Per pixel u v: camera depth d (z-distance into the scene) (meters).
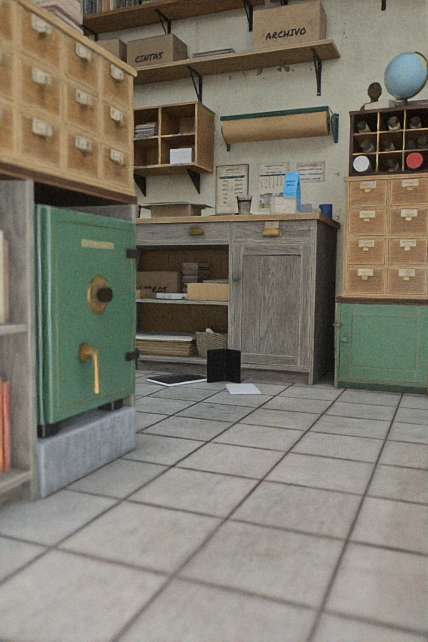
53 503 1.417
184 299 3.417
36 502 1.422
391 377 2.841
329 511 1.389
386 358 2.852
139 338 3.485
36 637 0.889
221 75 3.715
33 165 1.382
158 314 4.008
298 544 1.214
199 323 3.893
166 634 0.902
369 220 2.835
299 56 3.404
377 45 3.337
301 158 3.555
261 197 3.668
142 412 2.379
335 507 1.414
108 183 1.690
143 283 3.768
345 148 3.450
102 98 1.650
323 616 0.955
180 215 3.363
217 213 3.788
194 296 3.328
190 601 0.995
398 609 0.977
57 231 1.427
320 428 2.159
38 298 1.420
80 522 1.310
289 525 1.308
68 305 1.481
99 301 1.602
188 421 2.241
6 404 1.392
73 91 1.522
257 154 3.661
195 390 2.855
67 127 1.505
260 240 3.073
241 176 3.706
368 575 1.089
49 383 1.430
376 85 3.104
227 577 1.077
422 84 2.796
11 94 1.308
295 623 0.935
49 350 1.423
